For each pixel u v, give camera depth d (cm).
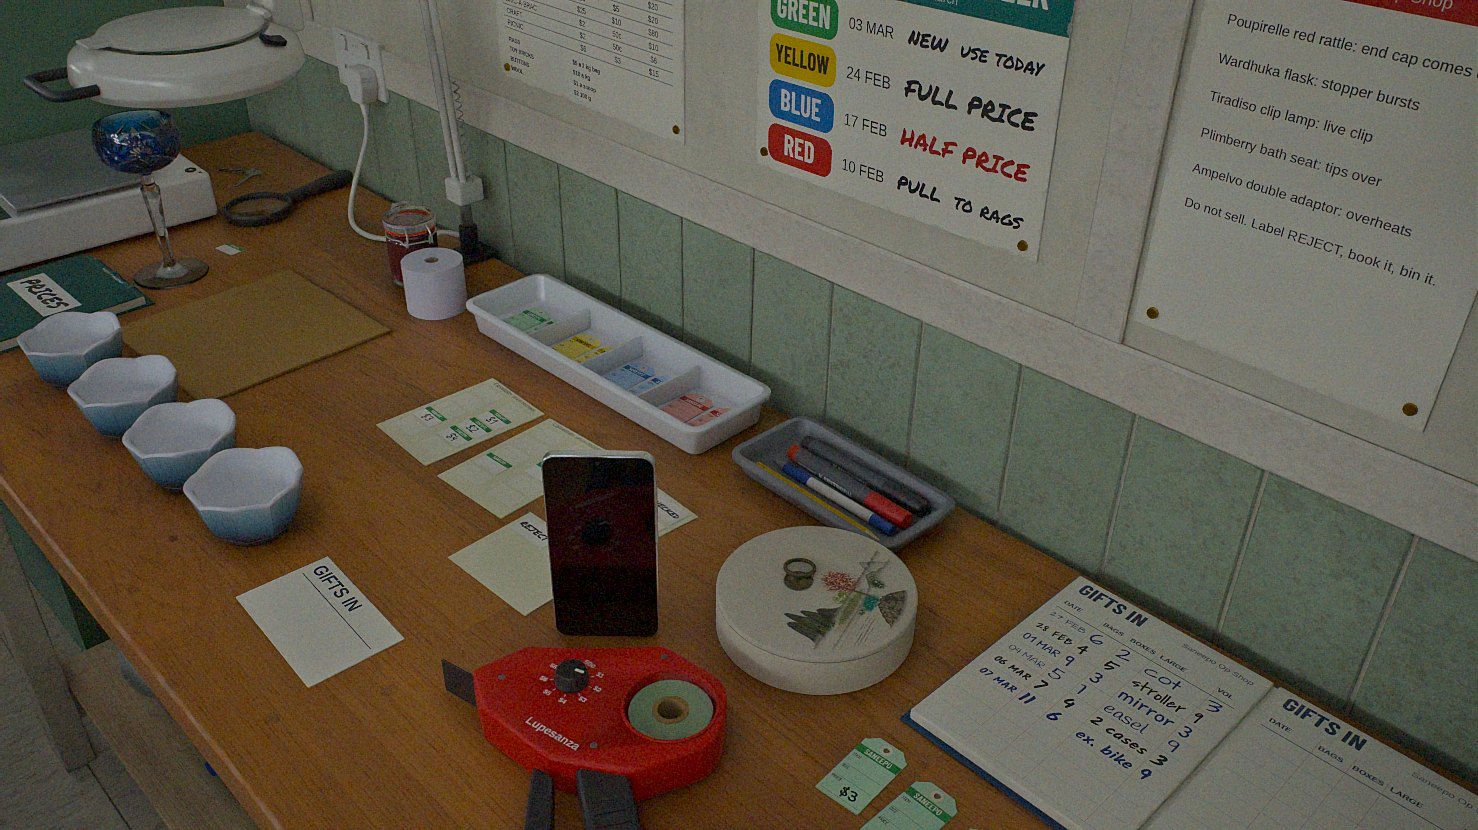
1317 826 75.6
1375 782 78.6
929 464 107.7
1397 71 68.9
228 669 87.5
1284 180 75.8
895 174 98.3
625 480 83.0
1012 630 90.3
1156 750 80.7
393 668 87.8
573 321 128.5
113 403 107.7
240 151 175.6
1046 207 89.4
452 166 140.4
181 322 130.8
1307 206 75.4
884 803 78.1
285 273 141.2
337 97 163.4
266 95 179.5
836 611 88.1
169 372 113.6
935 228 97.7
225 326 130.2
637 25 114.3
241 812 167.2
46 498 104.6
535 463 109.7
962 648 90.2
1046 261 91.2
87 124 171.0
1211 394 84.6
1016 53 86.2
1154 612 95.6
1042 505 99.9
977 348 98.7
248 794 78.6
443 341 128.8
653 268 126.4
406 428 114.3
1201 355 84.7
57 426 114.1
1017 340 95.1
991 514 104.4
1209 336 83.5
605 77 120.7
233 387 119.6
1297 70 72.8
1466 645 78.3
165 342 127.1
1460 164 68.3
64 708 187.5
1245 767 79.5
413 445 111.9
